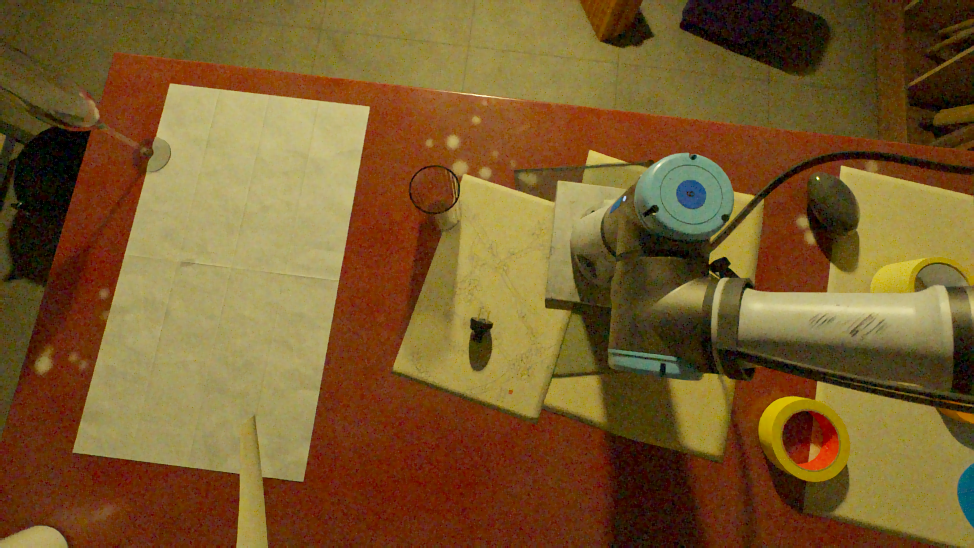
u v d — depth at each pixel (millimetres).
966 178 593
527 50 1512
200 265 564
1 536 508
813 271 570
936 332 239
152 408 533
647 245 372
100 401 534
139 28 1514
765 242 576
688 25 1501
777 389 544
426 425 533
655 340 351
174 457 524
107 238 570
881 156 598
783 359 278
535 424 534
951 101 1396
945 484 526
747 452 531
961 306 237
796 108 1482
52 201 1267
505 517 516
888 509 521
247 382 539
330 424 533
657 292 358
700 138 600
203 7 1530
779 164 595
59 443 526
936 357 239
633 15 1443
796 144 600
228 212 576
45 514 513
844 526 517
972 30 1250
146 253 566
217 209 577
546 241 571
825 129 1470
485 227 576
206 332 549
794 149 599
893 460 530
